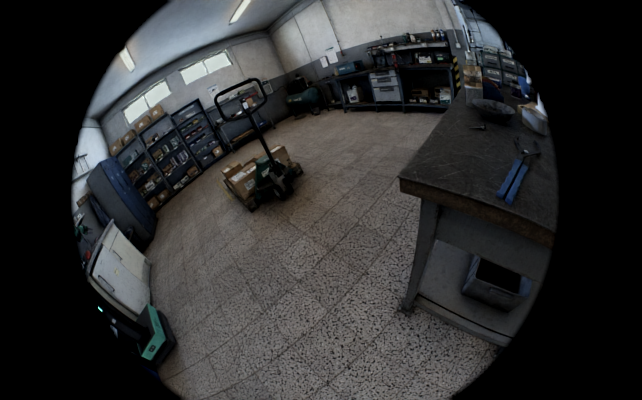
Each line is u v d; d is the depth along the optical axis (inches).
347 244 47.42
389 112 121.53
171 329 36.69
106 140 90.46
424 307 22.24
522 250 6.13
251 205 74.32
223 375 24.54
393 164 68.57
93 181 52.40
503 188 6.28
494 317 13.66
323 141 112.57
